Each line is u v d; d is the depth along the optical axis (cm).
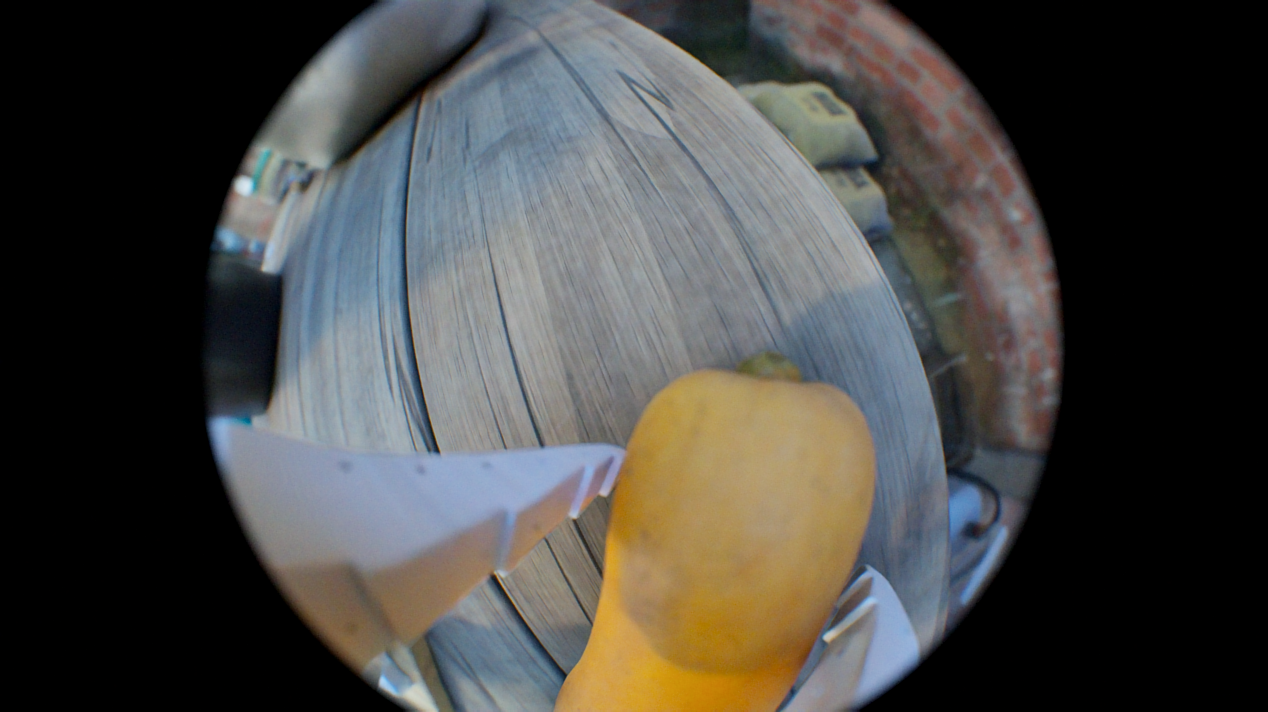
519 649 7.1
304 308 13.3
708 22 80.7
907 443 5.9
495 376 8.5
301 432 11.9
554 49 11.1
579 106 9.6
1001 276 41.9
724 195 7.9
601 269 8.3
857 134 62.6
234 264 9.9
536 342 8.4
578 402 7.9
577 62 10.3
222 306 8.1
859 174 75.1
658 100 8.9
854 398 6.5
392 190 11.7
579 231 8.6
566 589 7.2
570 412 7.9
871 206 73.4
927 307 85.2
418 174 11.3
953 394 69.4
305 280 13.9
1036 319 30.7
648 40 9.8
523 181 9.4
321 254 13.5
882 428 6.1
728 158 8.0
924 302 86.2
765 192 7.7
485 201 9.7
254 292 12.0
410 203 11.0
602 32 10.7
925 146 50.6
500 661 7.1
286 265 16.9
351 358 10.5
